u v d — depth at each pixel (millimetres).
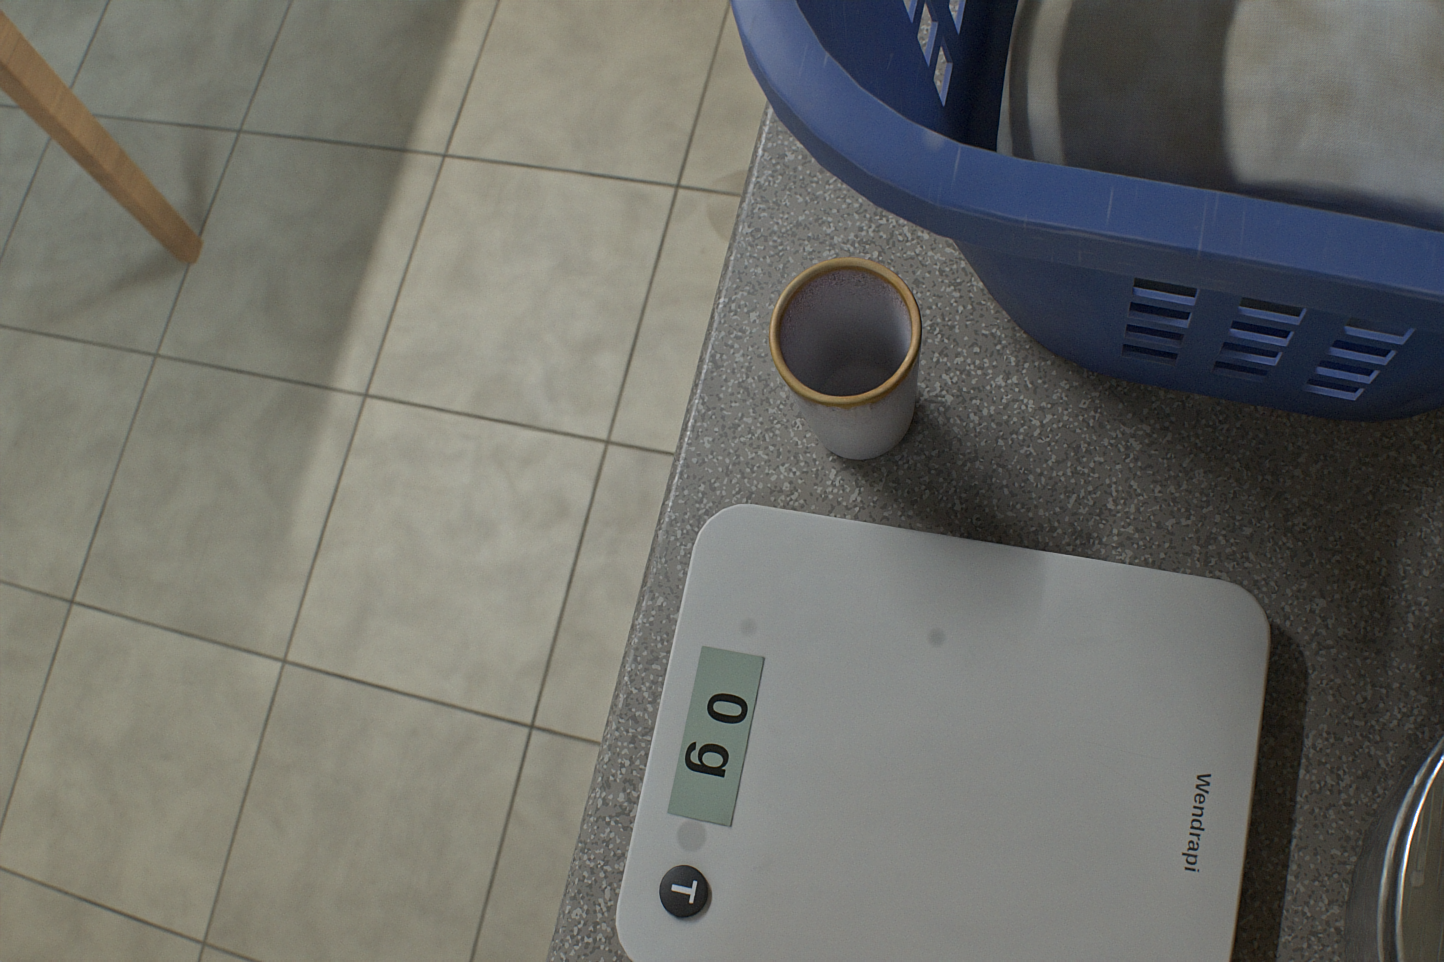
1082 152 540
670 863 535
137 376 1757
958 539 554
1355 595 539
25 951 1549
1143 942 497
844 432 549
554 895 1473
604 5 1806
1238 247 366
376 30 1858
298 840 1537
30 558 1704
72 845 1579
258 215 1798
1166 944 496
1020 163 383
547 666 1550
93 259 1826
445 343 1692
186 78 1893
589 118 1755
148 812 1576
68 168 1883
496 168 1756
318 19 1882
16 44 1405
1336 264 360
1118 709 524
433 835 1514
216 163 1837
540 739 1527
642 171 1719
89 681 1639
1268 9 528
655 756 548
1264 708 532
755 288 621
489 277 1710
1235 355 509
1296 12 523
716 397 609
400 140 1795
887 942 513
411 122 1800
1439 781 435
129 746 1605
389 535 1629
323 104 1835
